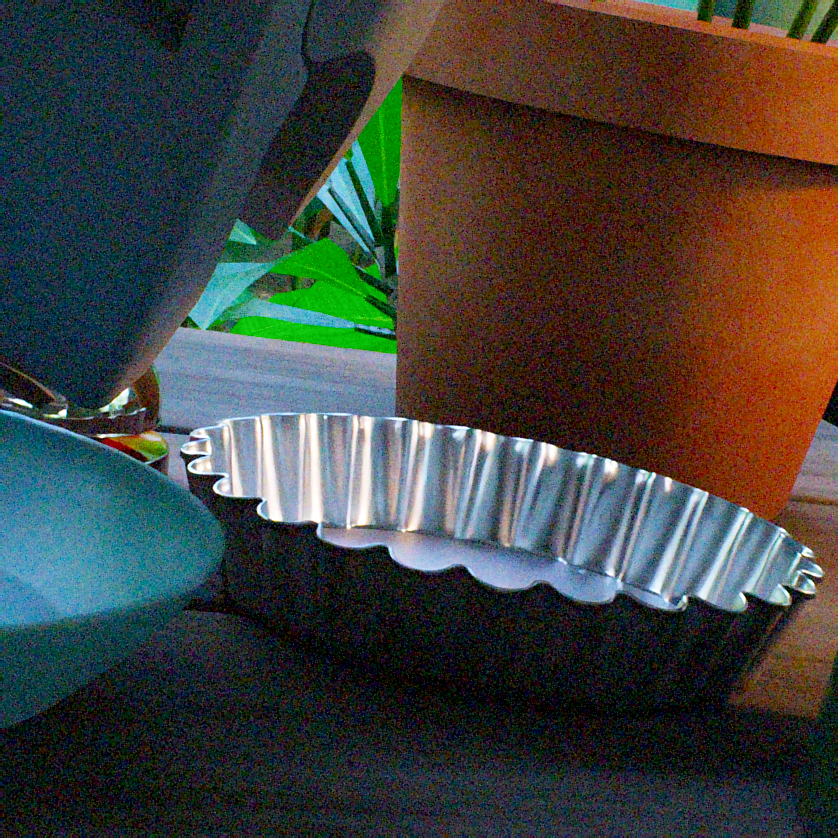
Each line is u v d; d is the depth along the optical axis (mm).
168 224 358
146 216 359
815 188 513
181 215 356
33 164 366
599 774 366
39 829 304
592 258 514
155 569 373
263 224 444
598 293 516
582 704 393
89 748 336
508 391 531
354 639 391
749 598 400
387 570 386
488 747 368
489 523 491
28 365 407
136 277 367
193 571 355
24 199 371
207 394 585
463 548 480
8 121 363
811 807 353
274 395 599
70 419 439
